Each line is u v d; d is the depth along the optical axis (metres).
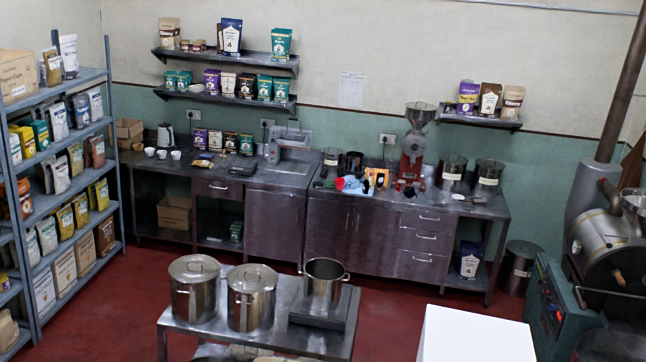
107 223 4.416
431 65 4.271
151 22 4.580
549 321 3.329
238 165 4.393
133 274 4.456
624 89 3.318
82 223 4.066
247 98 4.432
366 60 4.355
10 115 3.727
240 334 2.688
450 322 2.011
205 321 2.746
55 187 3.711
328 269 2.924
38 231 3.607
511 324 2.025
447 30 4.146
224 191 4.369
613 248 2.921
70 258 3.953
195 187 4.408
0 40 3.536
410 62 4.294
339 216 4.253
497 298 4.489
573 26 3.965
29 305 3.496
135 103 4.911
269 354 3.090
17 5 3.644
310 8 4.280
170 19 4.325
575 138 4.276
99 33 4.666
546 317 3.423
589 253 3.042
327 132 4.661
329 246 4.378
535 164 4.419
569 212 3.686
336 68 4.428
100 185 4.277
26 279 3.453
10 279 3.437
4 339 3.346
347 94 4.489
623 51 3.966
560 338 3.132
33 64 3.300
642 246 2.845
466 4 4.047
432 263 4.256
